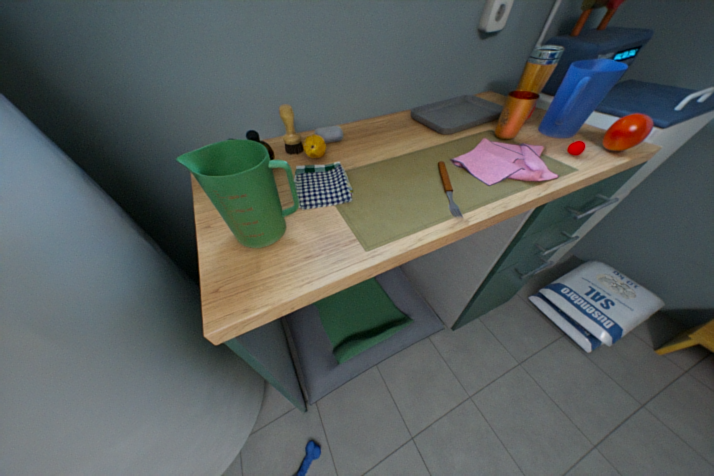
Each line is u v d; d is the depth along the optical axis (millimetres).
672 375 1145
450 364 1148
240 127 738
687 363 1180
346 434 978
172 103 640
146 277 474
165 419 539
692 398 1092
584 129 809
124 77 580
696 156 1089
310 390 1006
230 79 658
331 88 781
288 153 721
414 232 502
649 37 948
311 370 1037
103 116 607
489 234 814
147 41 561
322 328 1183
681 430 1021
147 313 465
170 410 543
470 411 1031
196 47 596
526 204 576
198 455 687
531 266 1041
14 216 305
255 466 924
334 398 1056
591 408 1052
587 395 1081
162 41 569
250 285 417
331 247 475
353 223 520
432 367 1138
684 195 1147
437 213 542
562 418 1026
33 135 364
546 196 597
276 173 652
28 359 324
